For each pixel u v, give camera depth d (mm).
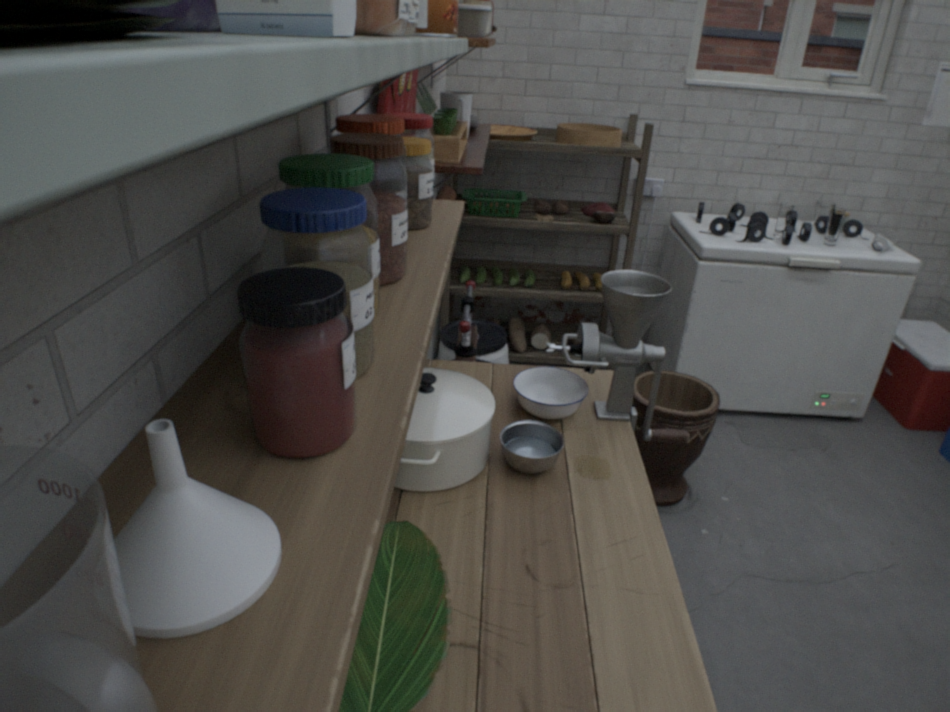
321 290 451
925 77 2872
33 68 87
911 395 2948
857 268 2648
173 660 326
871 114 2963
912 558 2203
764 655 1826
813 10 2856
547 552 981
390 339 683
